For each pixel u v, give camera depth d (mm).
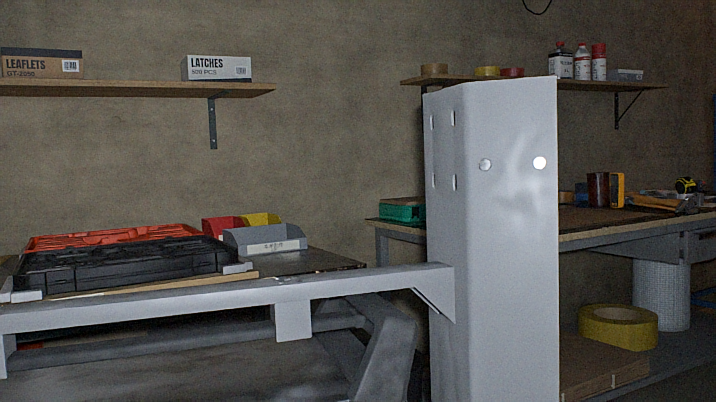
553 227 673
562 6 2708
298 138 2088
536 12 2628
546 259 679
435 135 784
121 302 630
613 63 2908
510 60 2566
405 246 2344
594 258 2919
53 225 1715
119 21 1773
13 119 1649
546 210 674
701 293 3155
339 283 706
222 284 702
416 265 774
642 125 3050
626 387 2029
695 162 3310
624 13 2930
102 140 1769
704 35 3288
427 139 811
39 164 1688
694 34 3239
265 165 2032
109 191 1787
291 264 1334
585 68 2591
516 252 691
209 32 1910
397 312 667
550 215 673
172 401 625
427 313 2418
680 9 3162
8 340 615
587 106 2830
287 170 2074
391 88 2269
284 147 2063
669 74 3143
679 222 1913
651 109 3081
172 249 1298
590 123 2848
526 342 697
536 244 682
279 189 2063
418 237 1947
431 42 2351
